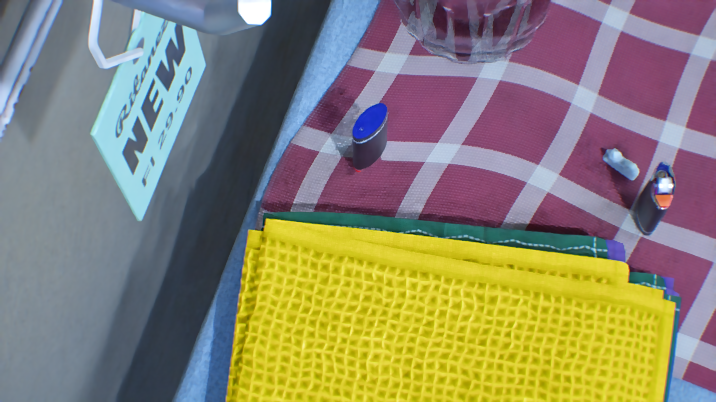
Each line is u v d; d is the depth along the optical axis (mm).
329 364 794
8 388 703
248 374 792
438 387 791
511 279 803
